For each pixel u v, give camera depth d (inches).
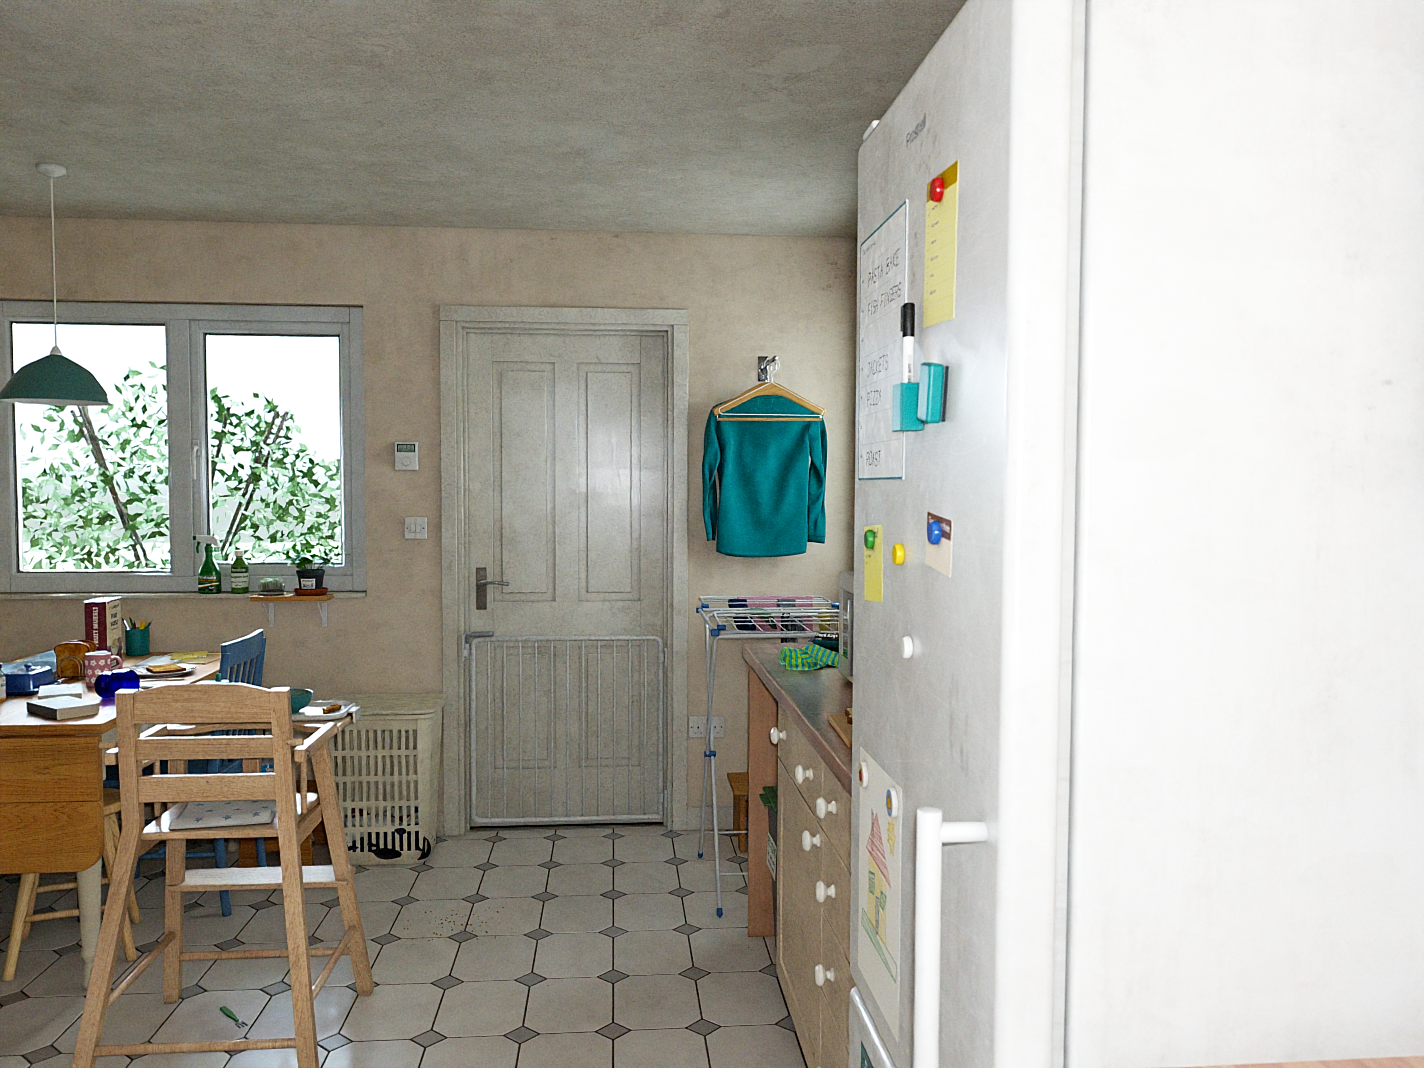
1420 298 36.92
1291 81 36.12
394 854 158.45
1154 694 36.78
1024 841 36.63
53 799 114.54
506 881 152.43
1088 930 37.00
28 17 92.67
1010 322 36.00
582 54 100.13
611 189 145.66
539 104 113.30
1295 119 36.20
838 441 174.69
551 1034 109.97
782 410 170.15
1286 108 36.15
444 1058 105.28
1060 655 36.90
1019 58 35.43
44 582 166.48
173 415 166.94
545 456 174.13
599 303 170.16
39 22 93.67
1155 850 37.07
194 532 168.56
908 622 48.22
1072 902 37.11
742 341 172.48
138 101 112.90
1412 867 37.96
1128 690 36.69
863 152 56.84
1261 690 37.12
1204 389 36.39
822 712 91.98
